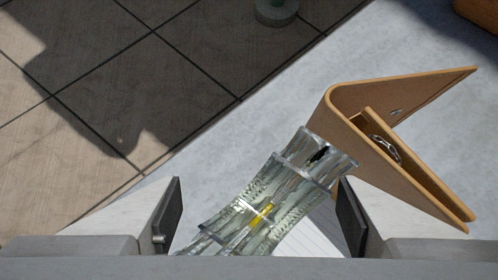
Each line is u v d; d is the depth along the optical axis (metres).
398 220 0.104
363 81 0.184
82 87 1.188
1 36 1.242
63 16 1.274
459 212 0.167
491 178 0.289
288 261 0.071
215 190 0.281
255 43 1.260
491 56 0.325
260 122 0.301
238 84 1.205
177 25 1.276
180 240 0.268
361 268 0.069
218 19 1.289
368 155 0.182
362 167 0.197
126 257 0.073
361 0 1.327
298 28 1.285
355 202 0.119
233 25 1.282
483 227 0.276
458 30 0.334
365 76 0.317
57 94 1.178
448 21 0.337
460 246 0.087
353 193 0.123
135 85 1.196
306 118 0.303
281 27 1.284
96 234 0.100
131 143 1.128
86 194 1.073
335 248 0.267
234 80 1.210
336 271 0.068
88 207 1.061
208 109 1.174
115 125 1.147
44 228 1.039
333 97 0.197
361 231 0.108
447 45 0.329
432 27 0.335
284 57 1.244
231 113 0.303
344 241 0.268
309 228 0.271
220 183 0.282
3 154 1.108
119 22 1.273
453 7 0.335
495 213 0.280
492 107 0.309
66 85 1.191
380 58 0.323
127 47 1.244
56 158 1.107
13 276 0.069
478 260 0.083
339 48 0.326
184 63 1.229
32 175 1.088
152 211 0.111
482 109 0.308
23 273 0.070
